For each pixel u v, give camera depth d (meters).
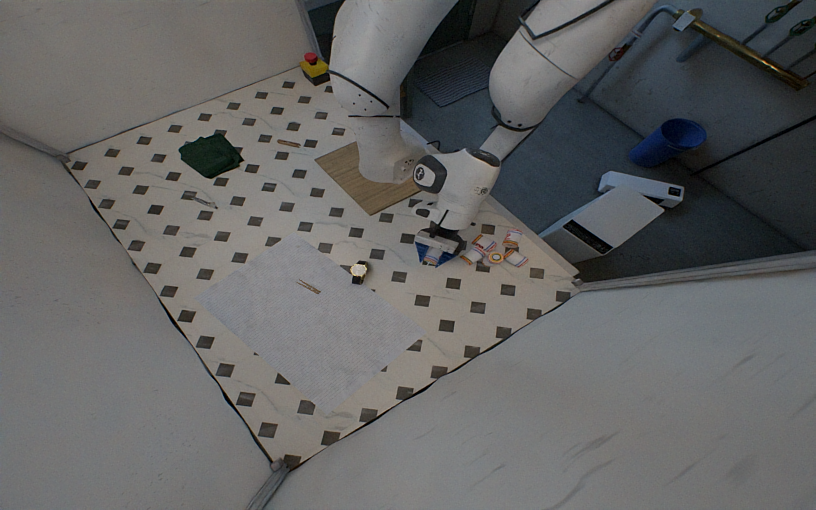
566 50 0.277
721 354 0.243
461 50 2.065
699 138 1.571
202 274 0.666
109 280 0.569
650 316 0.379
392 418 0.526
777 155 1.430
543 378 0.376
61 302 0.458
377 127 0.530
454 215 0.491
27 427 0.316
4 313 0.383
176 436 0.444
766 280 0.311
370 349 0.619
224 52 0.735
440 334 0.631
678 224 1.658
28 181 0.602
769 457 0.156
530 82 0.311
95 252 0.600
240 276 0.665
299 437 0.567
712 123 1.535
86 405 0.378
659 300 0.407
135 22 0.601
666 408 0.223
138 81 0.701
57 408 0.350
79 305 0.480
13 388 0.328
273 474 0.525
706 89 1.458
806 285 0.268
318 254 0.684
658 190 1.619
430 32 0.357
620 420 0.238
